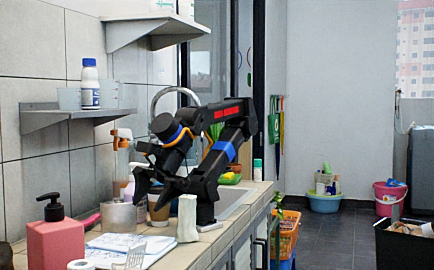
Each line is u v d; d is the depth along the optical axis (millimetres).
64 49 1245
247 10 5013
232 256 1289
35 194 1149
